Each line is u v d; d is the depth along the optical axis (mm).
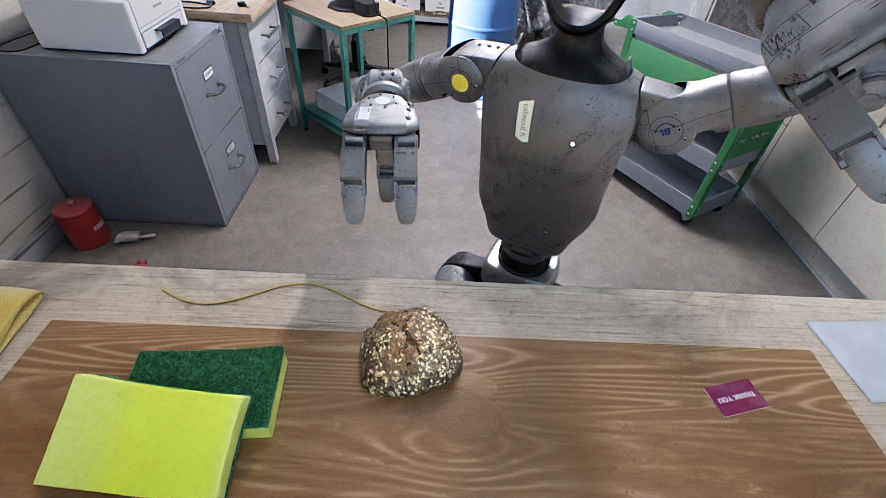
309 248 1921
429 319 496
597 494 407
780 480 428
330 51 3654
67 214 1709
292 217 2066
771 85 495
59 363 466
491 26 2821
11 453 398
